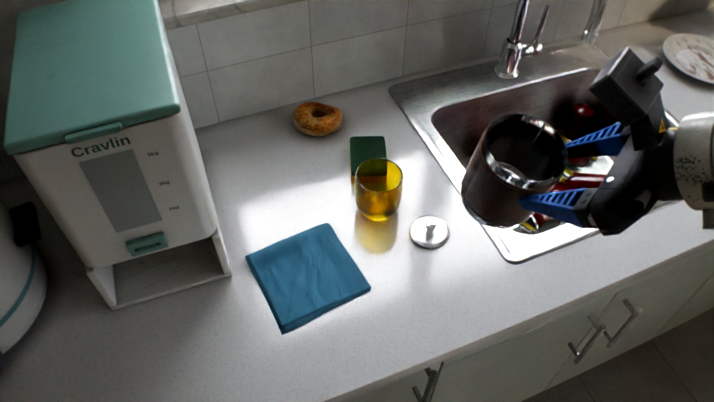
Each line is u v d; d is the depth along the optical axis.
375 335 0.793
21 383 0.734
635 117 0.390
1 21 0.767
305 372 0.756
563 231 0.913
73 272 0.852
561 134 1.316
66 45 0.653
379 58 1.113
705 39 1.267
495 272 0.863
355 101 1.119
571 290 0.843
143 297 0.817
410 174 0.993
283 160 1.011
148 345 0.776
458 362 0.962
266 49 0.993
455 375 1.013
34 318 0.775
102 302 0.819
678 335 1.720
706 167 0.365
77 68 0.623
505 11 1.147
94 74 0.616
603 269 0.868
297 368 0.759
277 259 0.864
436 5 1.067
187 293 0.832
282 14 0.952
